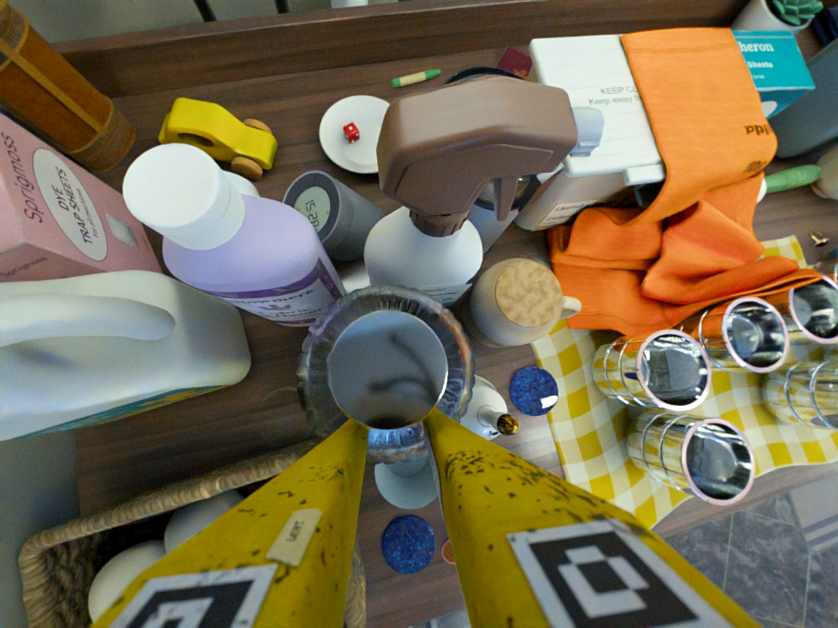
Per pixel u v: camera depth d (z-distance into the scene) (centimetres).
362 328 8.6
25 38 25.5
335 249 32.9
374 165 38.4
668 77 27.6
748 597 130.2
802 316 36.7
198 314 26.0
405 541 32.2
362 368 8.4
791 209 44.2
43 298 15.7
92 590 24.3
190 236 13.6
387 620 31.4
